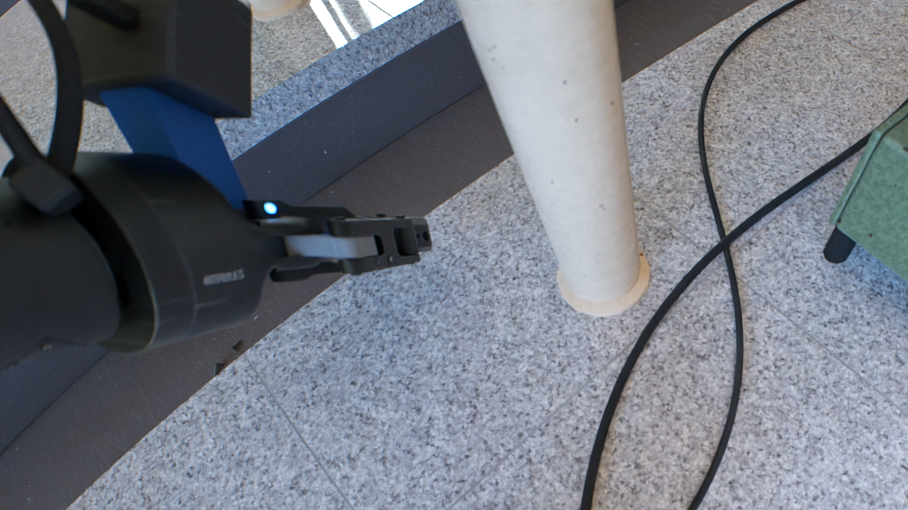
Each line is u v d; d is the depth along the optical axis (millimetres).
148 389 351
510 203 292
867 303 271
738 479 235
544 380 251
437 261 276
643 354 257
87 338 116
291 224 166
